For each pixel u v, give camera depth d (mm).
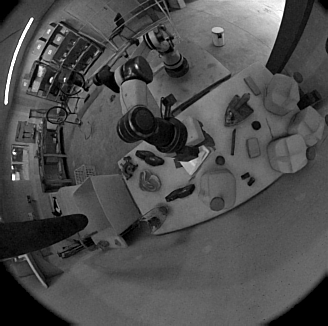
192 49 647
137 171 733
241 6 1025
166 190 646
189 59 651
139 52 236
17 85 1227
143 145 728
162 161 619
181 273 232
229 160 529
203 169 576
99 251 603
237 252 216
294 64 647
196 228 536
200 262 257
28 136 1965
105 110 2048
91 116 2263
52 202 1654
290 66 734
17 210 793
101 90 2209
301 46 369
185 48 669
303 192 203
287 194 278
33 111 2319
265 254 138
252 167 478
